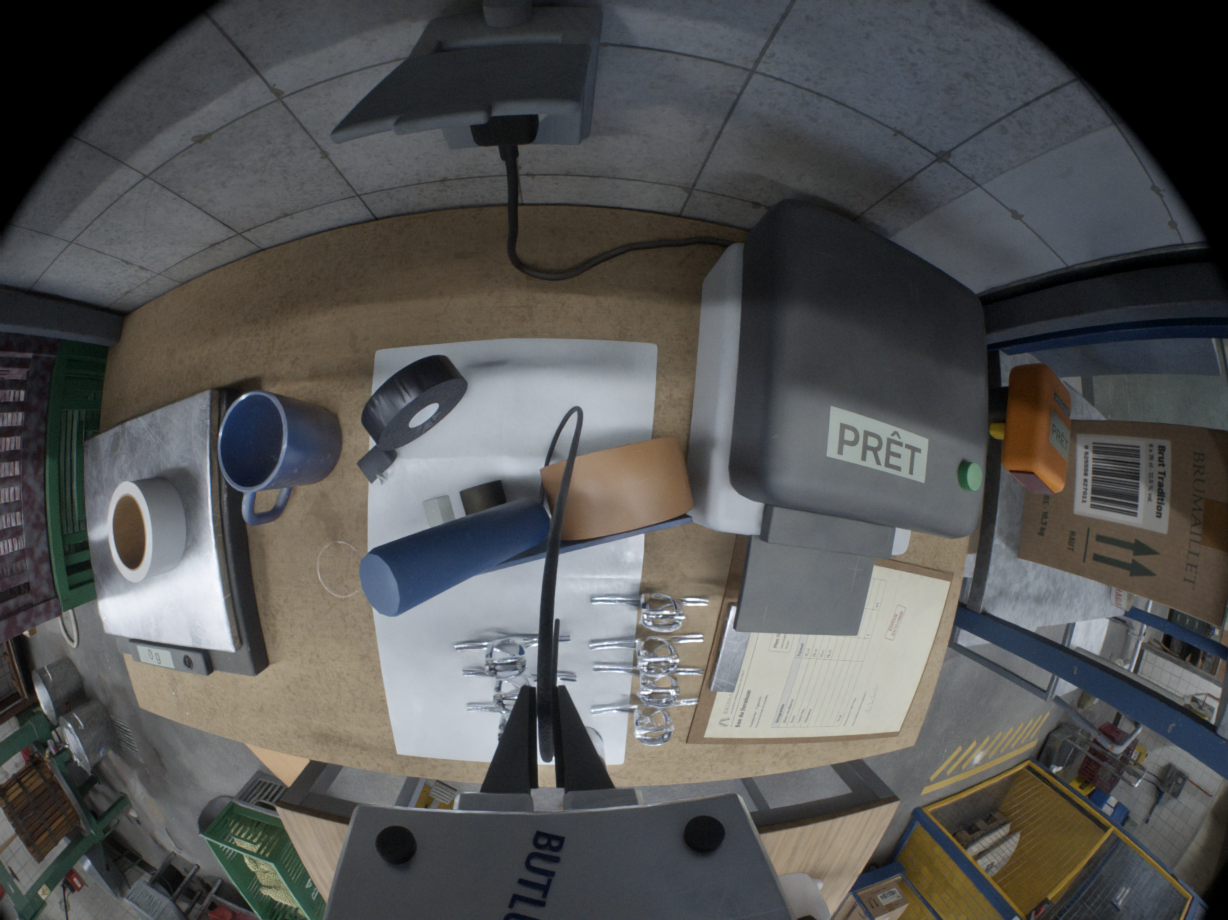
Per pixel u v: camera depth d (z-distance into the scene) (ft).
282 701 1.239
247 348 0.946
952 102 0.228
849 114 0.409
